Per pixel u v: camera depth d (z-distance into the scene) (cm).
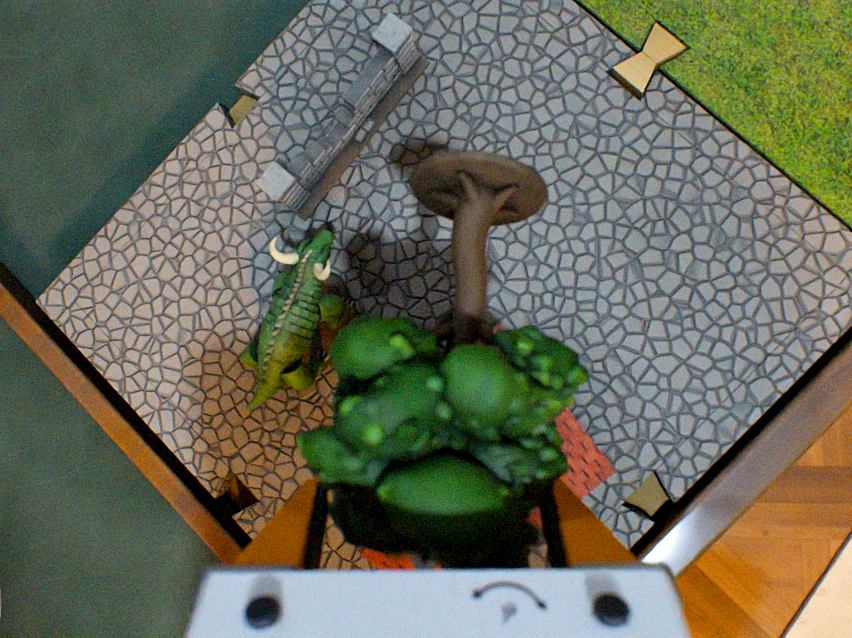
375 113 36.6
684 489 33.3
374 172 36.6
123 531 39.2
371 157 36.7
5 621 39.9
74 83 41.8
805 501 104.2
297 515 17.2
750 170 33.9
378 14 37.2
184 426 37.1
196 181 38.0
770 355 33.1
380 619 12.1
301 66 37.6
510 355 18.4
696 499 33.0
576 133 35.2
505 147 35.7
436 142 36.2
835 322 32.8
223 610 12.3
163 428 37.2
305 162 34.6
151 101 40.9
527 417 16.5
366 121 36.3
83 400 38.0
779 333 33.2
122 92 41.3
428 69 36.6
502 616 12.1
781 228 33.5
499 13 36.3
